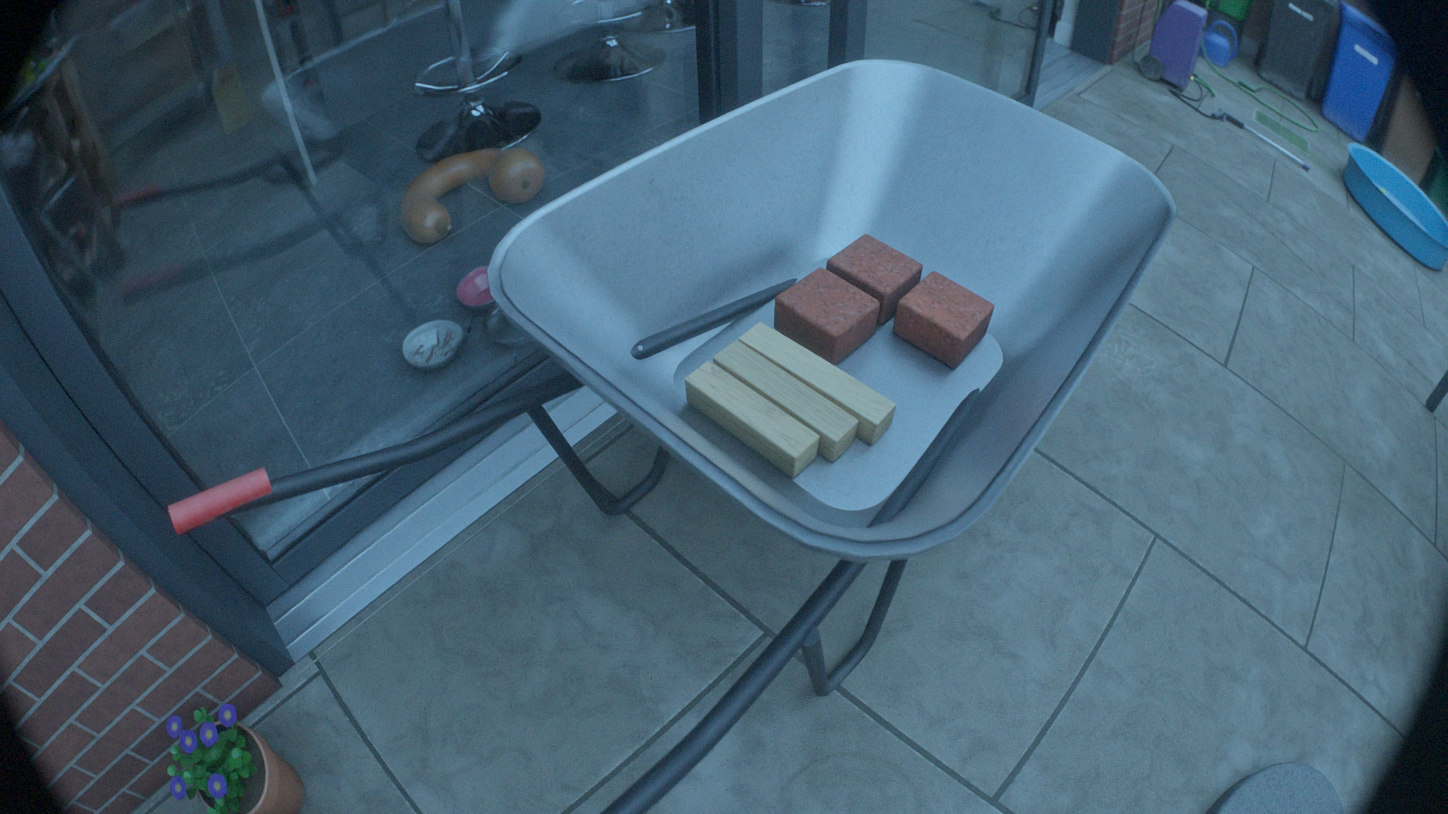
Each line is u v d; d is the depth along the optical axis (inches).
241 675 34.67
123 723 27.25
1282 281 64.02
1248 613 38.97
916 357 38.16
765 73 92.52
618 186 34.03
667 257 37.04
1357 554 40.18
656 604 43.20
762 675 23.94
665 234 36.59
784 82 90.34
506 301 27.99
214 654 32.18
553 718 38.26
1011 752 35.51
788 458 32.45
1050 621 40.88
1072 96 92.35
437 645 41.17
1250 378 53.91
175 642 29.32
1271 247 68.54
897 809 33.98
